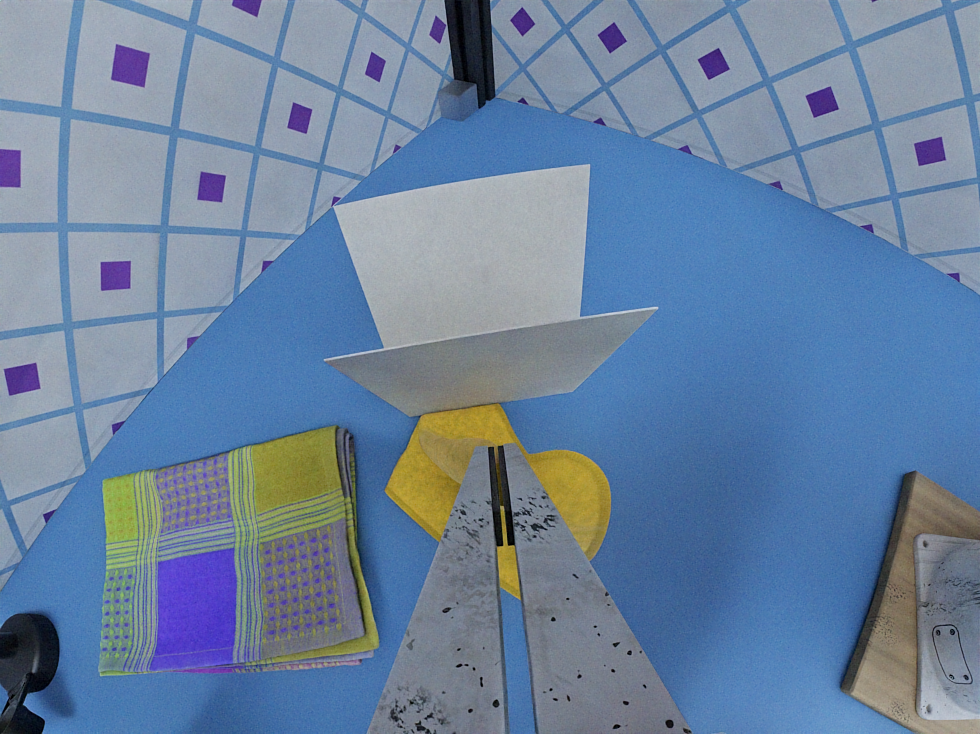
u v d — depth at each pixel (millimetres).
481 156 450
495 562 91
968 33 176
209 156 299
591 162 428
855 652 213
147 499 303
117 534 290
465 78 473
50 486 309
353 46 342
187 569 274
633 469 286
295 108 336
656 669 232
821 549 246
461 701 62
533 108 486
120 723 243
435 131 483
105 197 248
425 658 71
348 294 381
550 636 71
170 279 328
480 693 63
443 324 255
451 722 59
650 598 250
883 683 194
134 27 199
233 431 334
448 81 471
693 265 355
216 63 258
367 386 203
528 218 205
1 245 204
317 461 292
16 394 255
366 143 429
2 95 161
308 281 395
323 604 254
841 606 229
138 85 224
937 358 290
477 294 240
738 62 314
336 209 192
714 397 301
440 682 66
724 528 262
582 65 407
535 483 114
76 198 232
